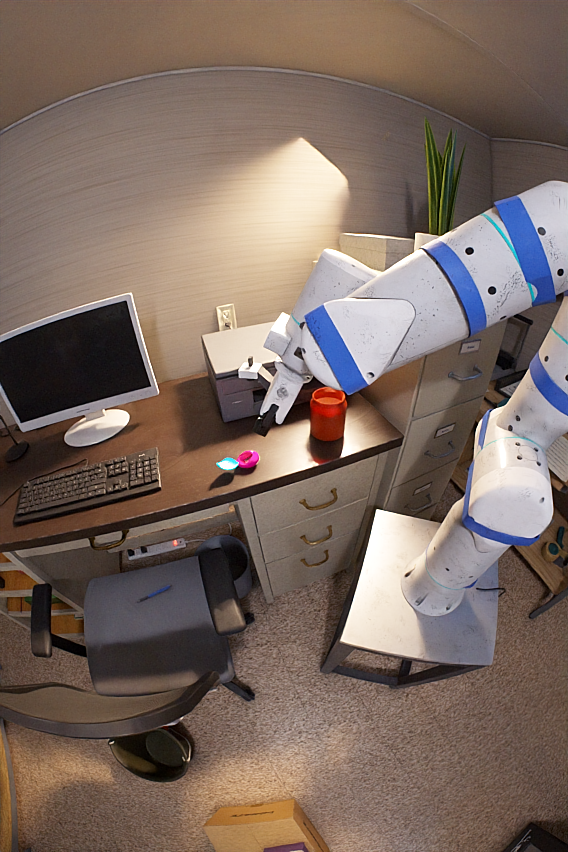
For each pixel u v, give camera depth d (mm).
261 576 1027
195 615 758
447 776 339
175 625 727
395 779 422
